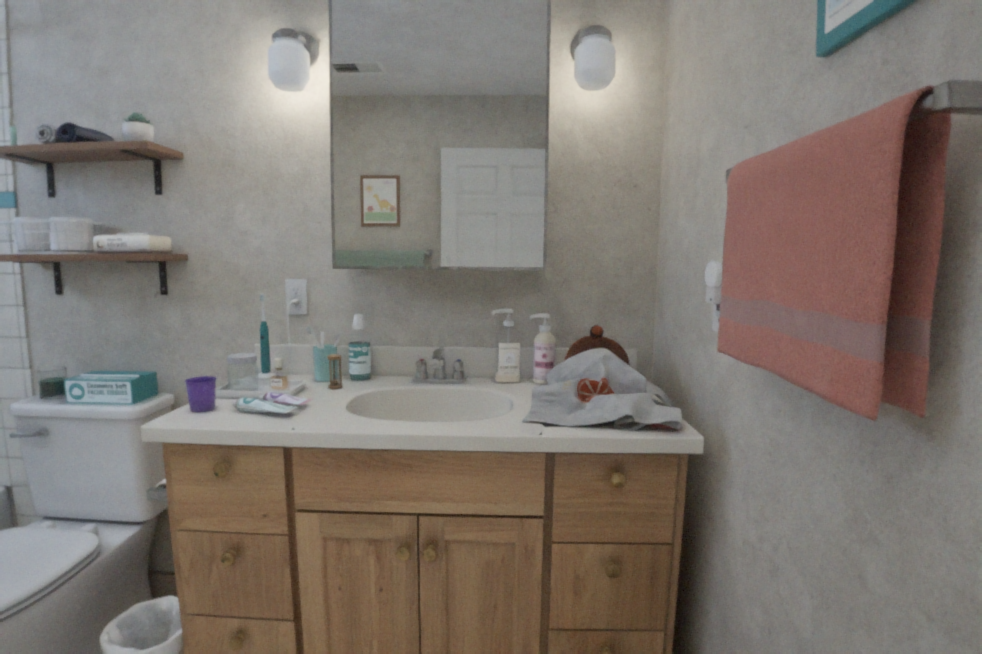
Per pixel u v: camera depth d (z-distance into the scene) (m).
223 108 1.517
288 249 1.565
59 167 1.551
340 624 1.146
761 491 0.912
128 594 1.528
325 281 1.575
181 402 1.636
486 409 1.422
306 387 1.425
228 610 1.146
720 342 0.909
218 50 1.496
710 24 1.146
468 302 1.571
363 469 1.094
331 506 1.107
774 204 0.728
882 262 0.514
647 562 1.105
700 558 1.180
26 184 1.560
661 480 1.080
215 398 1.206
